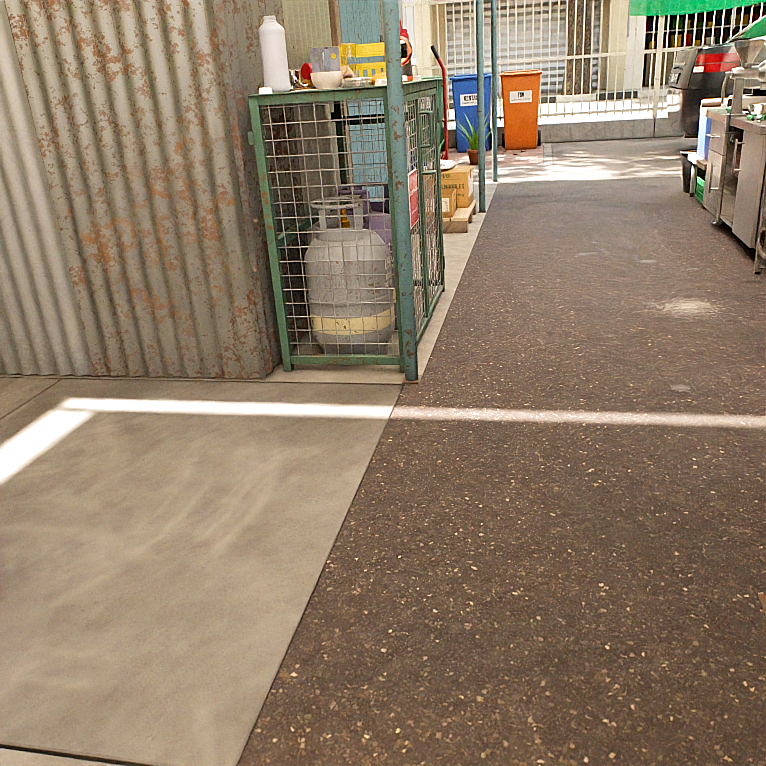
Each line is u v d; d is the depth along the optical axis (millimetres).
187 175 2362
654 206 5097
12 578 1624
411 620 1413
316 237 2580
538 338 2812
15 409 2524
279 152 2702
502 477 1881
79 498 1927
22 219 2533
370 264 2523
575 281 3499
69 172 2426
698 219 4606
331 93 2245
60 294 2622
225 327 2549
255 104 2302
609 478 1842
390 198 2335
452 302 3322
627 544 1588
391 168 2297
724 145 3989
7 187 2498
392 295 2677
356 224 2504
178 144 2328
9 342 2766
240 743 1176
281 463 2029
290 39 2814
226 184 2346
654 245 4052
